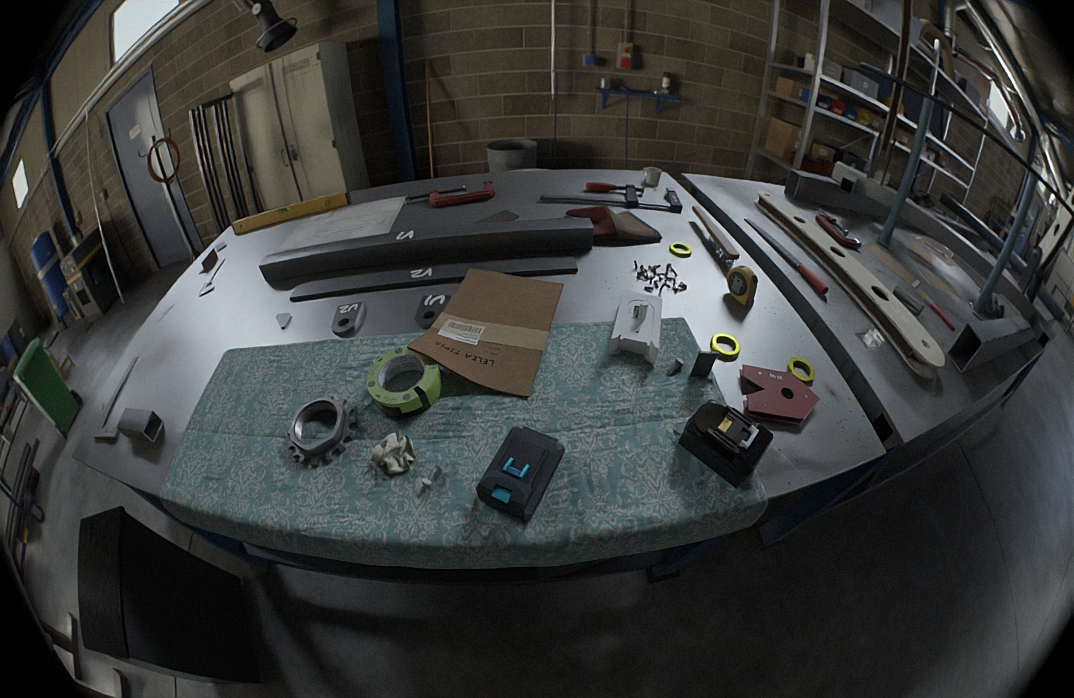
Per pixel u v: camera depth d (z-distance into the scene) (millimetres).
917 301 708
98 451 347
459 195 1068
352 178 2522
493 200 1088
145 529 496
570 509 419
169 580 492
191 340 633
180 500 348
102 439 373
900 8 1052
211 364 577
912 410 486
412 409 505
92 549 274
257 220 1084
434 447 479
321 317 684
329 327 661
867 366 578
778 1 1718
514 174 1275
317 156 2197
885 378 552
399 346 621
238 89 1607
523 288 737
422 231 815
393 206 1093
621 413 523
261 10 1296
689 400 537
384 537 378
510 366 584
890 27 1205
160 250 2758
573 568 818
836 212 1232
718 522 406
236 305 730
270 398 524
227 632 614
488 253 840
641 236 880
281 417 497
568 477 451
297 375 565
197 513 348
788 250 912
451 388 555
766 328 660
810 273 784
